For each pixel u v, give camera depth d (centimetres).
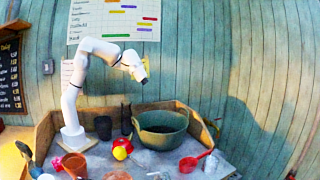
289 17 54.5
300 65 54.8
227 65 116.8
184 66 98.9
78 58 53.2
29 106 58.5
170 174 50.6
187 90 104.2
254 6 81.2
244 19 94.6
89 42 53.8
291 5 48.9
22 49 49.5
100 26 70.6
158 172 46.5
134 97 88.8
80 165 44.8
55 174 36.9
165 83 95.7
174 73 96.8
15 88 49.8
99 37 72.0
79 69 54.9
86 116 76.0
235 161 110.7
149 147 66.9
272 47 75.4
